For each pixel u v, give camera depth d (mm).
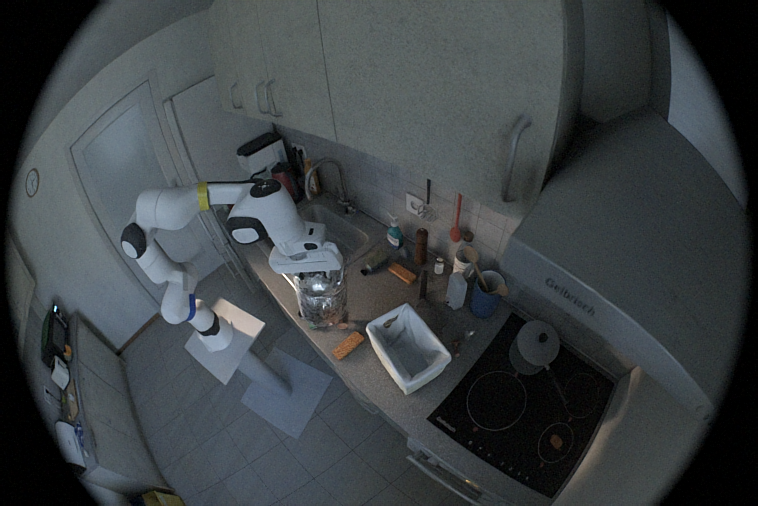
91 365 963
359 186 1327
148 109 1242
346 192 1319
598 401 626
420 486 1169
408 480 1208
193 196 571
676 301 134
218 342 993
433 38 315
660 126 159
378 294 1078
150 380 1603
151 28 685
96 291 1373
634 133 218
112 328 1612
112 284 1537
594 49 294
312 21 439
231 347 1025
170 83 1272
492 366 824
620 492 159
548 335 754
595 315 208
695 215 123
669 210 155
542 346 731
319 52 498
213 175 1480
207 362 969
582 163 289
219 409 1529
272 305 2171
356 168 1257
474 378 805
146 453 1001
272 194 532
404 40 350
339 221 1438
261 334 1985
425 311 1009
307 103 656
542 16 176
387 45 378
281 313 1931
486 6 220
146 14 422
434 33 307
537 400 706
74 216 970
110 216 1352
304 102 663
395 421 740
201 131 1264
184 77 1340
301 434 1449
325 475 1248
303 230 634
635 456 224
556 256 228
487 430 674
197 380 1678
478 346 888
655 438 191
